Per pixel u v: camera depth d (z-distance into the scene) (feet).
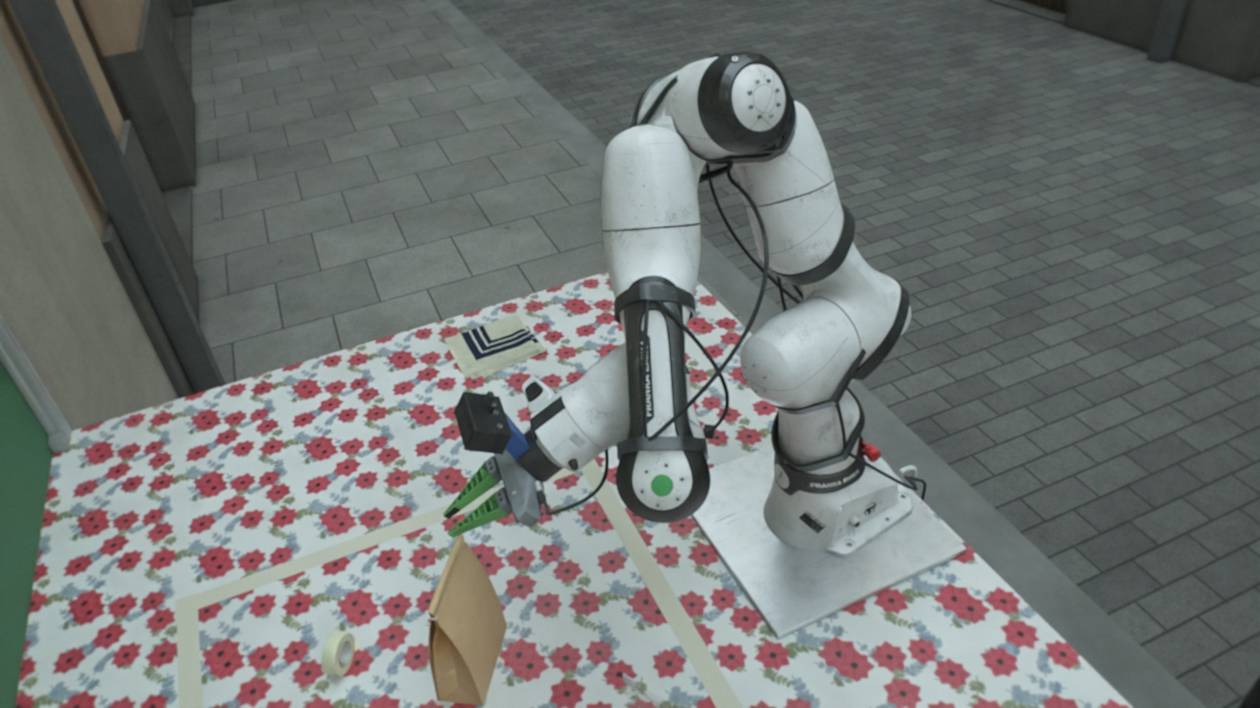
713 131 2.931
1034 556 7.465
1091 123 14.525
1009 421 8.847
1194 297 10.321
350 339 10.986
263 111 18.157
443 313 11.306
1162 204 12.164
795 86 16.913
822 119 15.498
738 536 4.166
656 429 2.894
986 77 16.560
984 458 8.455
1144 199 12.316
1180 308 10.167
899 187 13.169
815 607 3.807
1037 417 8.862
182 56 21.929
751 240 12.215
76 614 4.127
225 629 3.994
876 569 3.946
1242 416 8.634
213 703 3.685
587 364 5.420
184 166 15.039
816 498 3.911
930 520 4.152
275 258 12.881
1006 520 7.810
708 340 5.526
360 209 13.991
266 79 19.908
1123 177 12.896
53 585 4.286
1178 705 6.280
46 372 5.887
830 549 4.020
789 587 3.904
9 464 4.473
